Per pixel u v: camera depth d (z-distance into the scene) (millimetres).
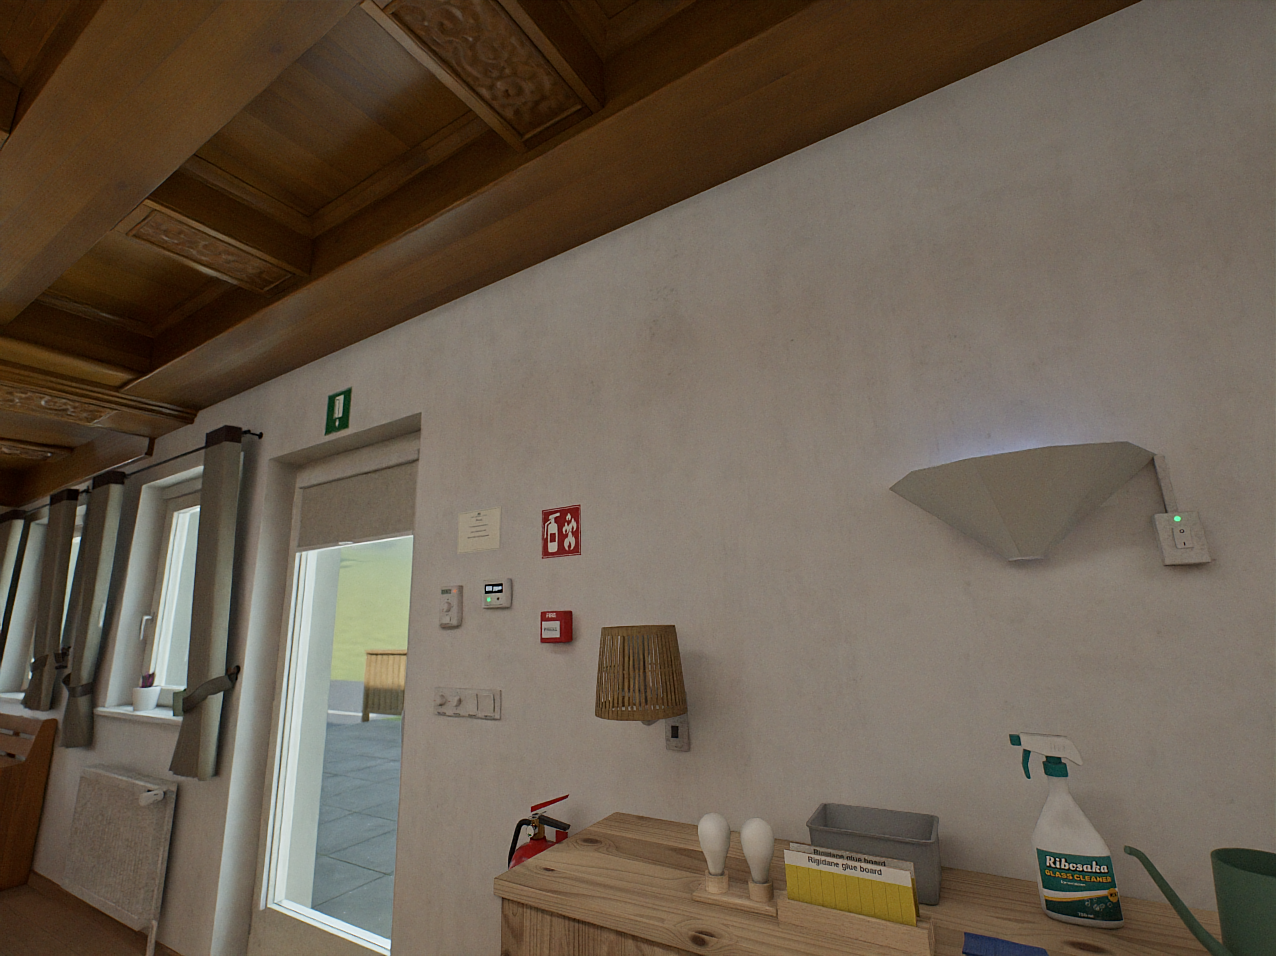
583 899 1035
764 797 1312
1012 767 1090
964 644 1165
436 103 1766
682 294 1681
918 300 1332
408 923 1793
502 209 1752
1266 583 960
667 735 1446
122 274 2552
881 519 1289
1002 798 1089
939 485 1112
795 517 1391
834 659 1287
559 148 1536
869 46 1283
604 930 1006
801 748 1290
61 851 3180
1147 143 1156
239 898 2409
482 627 1854
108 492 3395
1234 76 1103
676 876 1112
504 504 1902
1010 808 1081
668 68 1474
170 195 1896
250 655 2579
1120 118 1188
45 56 1516
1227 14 1126
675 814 1413
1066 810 932
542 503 1816
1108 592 1063
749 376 1521
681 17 1482
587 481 1739
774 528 1413
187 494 3448
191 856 2496
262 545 2689
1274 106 1064
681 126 1476
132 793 2657
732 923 938
